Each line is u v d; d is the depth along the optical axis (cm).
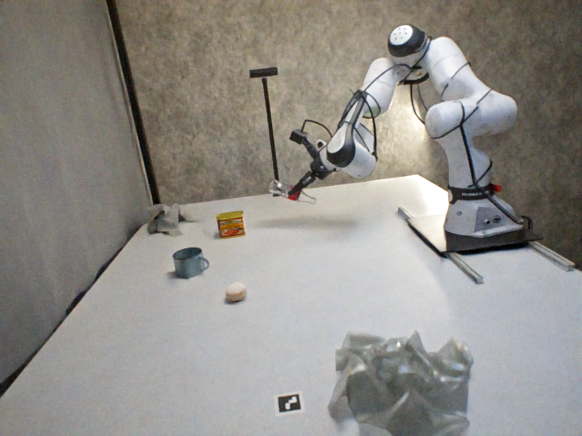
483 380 71.5
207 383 78.5
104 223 143.9
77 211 126.3
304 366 80.0
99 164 145.3
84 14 151.3
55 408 76.8
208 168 223.4
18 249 93.5
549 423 62.0
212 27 201.7
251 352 86.0
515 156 234.1
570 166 238.5
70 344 96.5
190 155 220.5
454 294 98.4
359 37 208.0
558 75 221.4
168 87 208.9
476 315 89.5
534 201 243.8
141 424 70.7
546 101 225.4
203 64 206.7
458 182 121.4
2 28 100.4
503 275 104.3
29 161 104.6
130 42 201.1
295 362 81.4
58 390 81.5
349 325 91.2
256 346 87.7
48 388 82.5
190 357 86.7
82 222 129.4
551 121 229.2
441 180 235.4
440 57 123.9
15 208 94.7
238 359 84.3
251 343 88.9
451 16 208.1
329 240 138.7
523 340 80.2
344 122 128.5
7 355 87.7
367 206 168.3
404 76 138.0
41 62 117.3
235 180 226.6
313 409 69.5
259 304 104.1
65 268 115.7
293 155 224.6
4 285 88.5
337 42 208.0
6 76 100.0
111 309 110.2
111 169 156.9
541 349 77.3
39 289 99.7
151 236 162.9
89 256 130.4
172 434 67.9
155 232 167.0
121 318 105.2
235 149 221.2
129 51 202.4
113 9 171.2
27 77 107.3
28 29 112.3
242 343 89.3
